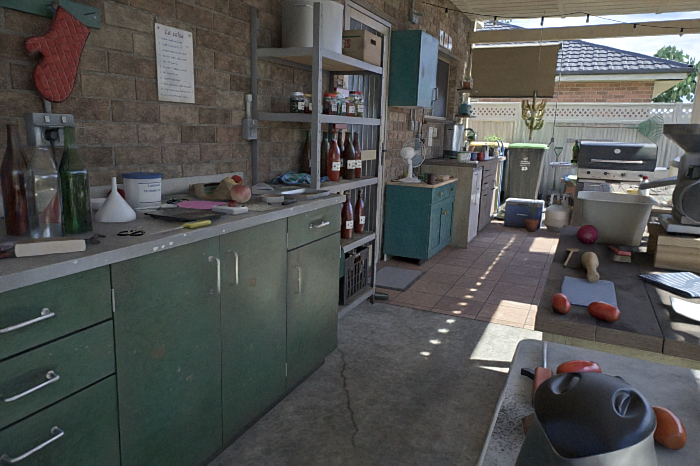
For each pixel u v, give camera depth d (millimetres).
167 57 2160
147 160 2131
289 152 3133
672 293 1551
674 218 1940
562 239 2287
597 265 1760
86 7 1790
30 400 1146
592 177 6101
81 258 1192
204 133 2426
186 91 2279
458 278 4333
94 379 1291
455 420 2208
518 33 6666
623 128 8584
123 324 1353
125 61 1982
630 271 1784
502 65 6891
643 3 5764
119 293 1329
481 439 2081
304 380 2499
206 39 2372
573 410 461
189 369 1612
